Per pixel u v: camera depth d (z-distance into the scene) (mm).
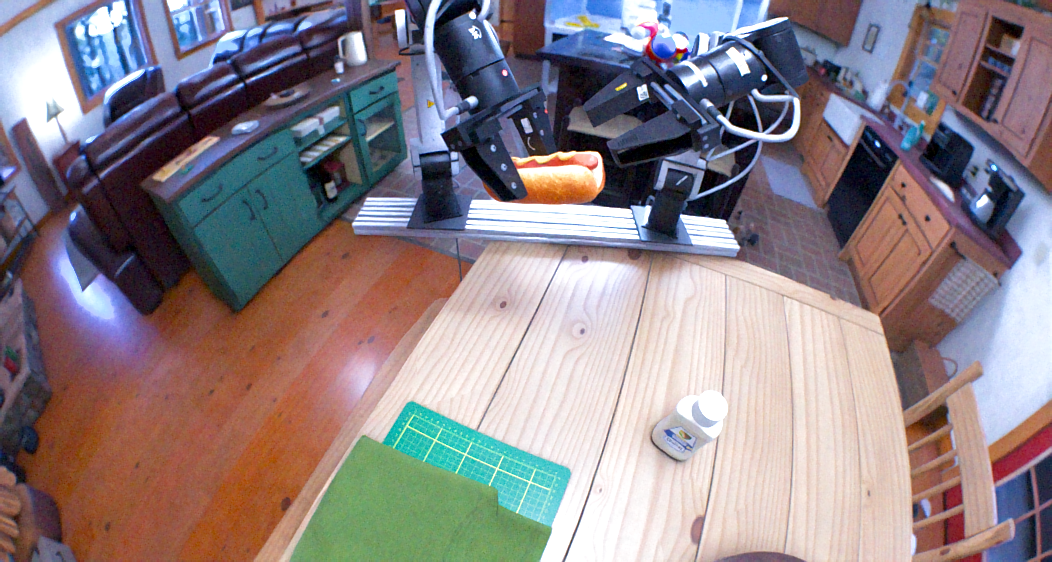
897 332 1415
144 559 646
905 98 1797
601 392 565
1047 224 483
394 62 1868
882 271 1492
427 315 1029
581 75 1686
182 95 1160
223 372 1286
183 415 1111
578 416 536
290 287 1648
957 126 1201
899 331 1404
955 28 840
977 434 334
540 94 371
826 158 2436
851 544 348
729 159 1452
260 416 1183
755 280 756
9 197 1262
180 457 986
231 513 901
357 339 1476
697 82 290
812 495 422
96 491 730
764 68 272
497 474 468
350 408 1262
